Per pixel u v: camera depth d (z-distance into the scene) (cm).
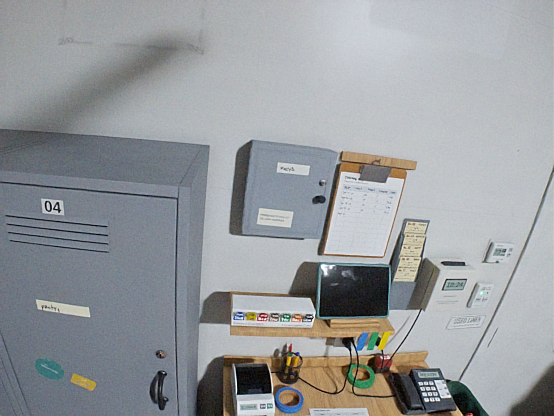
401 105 93.8
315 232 96.6
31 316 54.4
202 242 99.4
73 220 48.9
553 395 168.6
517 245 118.4
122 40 79.1
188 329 63.6
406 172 98.7
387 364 121.7
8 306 53.1
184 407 66.4
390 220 103.8
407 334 119.8
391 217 103.4
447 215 108.9
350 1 82.1
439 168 102.3
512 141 102.2
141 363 60.6
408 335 126.8
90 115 84.7
